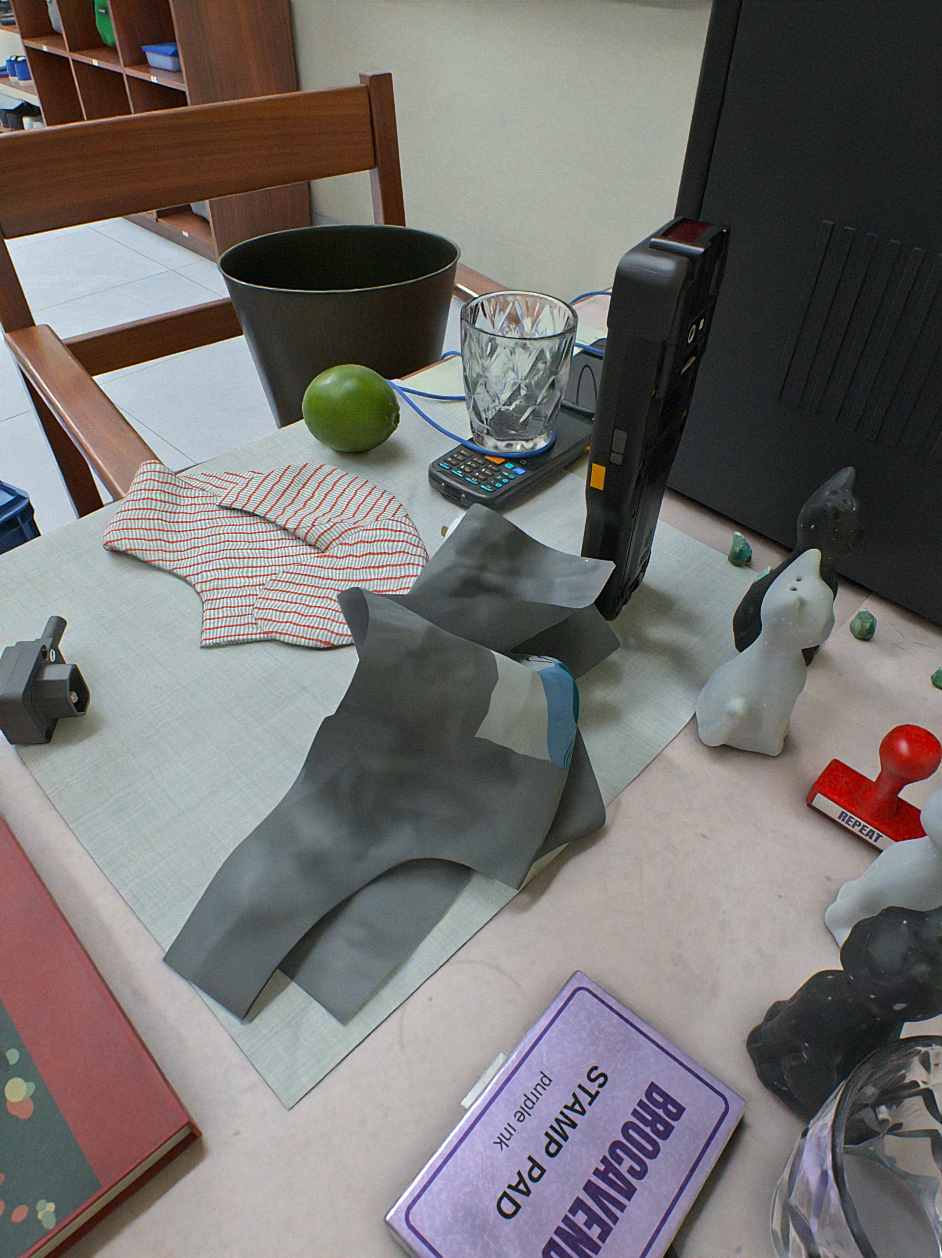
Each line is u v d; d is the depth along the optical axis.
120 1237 0.263
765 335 0.458
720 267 0.354
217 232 2.715
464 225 2.474
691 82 1.786
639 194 2.015
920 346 0.402
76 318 2.499
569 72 1.978
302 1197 0.273
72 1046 0.287
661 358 0.348
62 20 2.718
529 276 2.397
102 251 2.904
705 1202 0.274
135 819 0.376
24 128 3.718
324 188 2.843
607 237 2.143
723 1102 0.284
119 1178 0.258
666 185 1.953
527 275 2.401
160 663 0.446
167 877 0.356
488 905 0.350
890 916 0.243
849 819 0.372
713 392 0.501
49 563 0.503
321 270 0.983
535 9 1.954
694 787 0.397
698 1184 0.266
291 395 0.917
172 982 0.324
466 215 2.448
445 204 2.485
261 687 0.436
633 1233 0.256
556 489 0.573
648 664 0.455
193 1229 0.265
